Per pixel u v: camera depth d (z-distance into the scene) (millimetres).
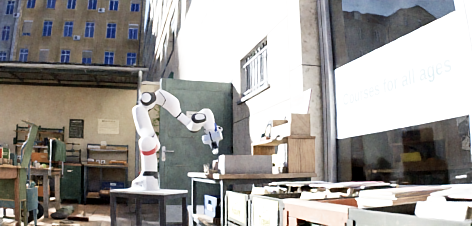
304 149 2567
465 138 4508
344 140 4020
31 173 5361
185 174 5738
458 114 2081
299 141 2566
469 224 578
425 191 1211
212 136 2906
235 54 6037
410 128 3865
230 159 2457
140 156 9001
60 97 8707
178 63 12843
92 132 8791
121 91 9113
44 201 5358
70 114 8714
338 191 1641
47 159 6056
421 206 972
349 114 3318
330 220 1085
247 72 5796
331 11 3726
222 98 6080
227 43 6555
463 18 1979
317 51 3787
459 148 4454
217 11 7438
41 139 8237
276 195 1867
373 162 4075
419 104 2441
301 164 2546
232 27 6282
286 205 1397
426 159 3868
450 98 2153
